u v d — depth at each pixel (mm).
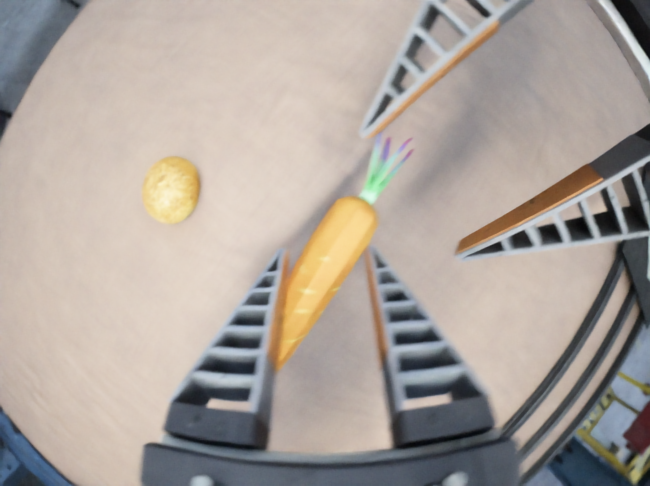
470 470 59
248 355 107
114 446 332
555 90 296
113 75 276
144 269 304
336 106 293
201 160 294
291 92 290
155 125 287
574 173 83
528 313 327
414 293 317
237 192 300
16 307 302
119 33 268
